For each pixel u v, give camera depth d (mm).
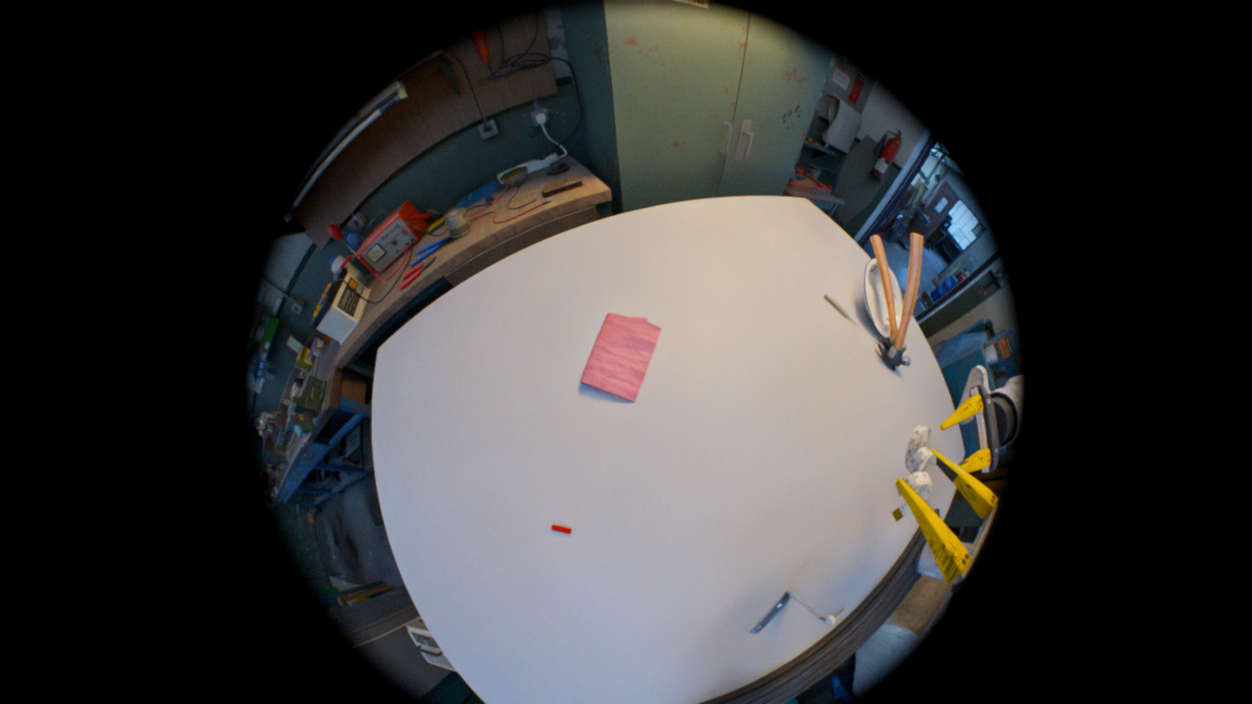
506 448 324
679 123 385
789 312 388
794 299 400
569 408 342
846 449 293
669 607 233
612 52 146
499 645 189
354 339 391
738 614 216
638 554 267
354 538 792
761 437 314
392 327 805
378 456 315
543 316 402
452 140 346
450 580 235
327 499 874
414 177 373
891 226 1516
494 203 527
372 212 347
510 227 465
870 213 873
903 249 1950
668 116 358
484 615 214
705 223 487
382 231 369
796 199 580
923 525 51
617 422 333
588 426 332
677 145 462
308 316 343
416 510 280
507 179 500
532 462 316
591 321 392
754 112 339
